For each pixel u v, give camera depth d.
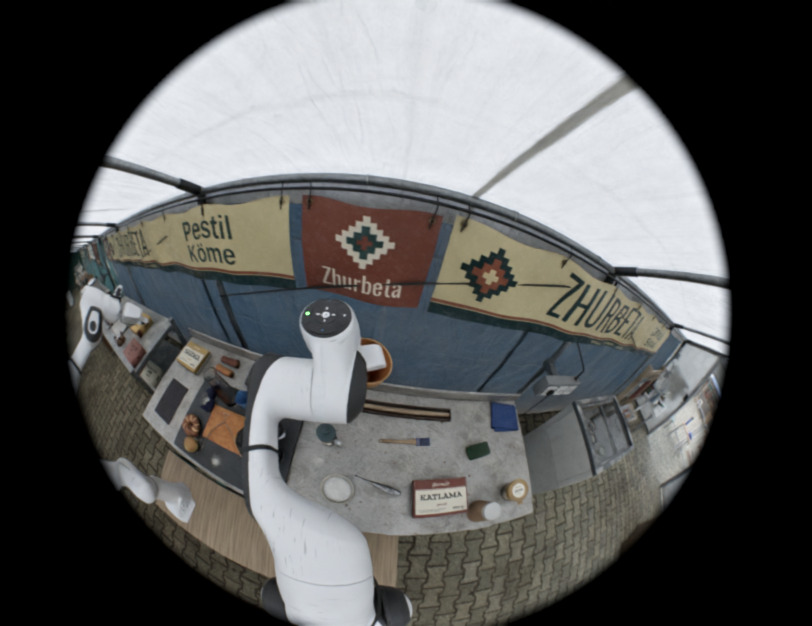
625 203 0.209
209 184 0.492
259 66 0.075
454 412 0.852
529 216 0.563
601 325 0.769
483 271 0.672
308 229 0.619
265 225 0.607
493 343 1.063
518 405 1.540
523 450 0.697
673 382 0.947
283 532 0.088
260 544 0.280
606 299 0.660
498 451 0.700
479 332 0.998
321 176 0.515
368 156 0.419
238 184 0.500
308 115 0.233
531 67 0.065
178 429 0.428
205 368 0.720
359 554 0.093
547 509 0.858
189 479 0.347
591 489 0.867
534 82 0.087
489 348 1.094
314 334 0.236
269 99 0.161
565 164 0.225
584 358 1.112
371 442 0.694
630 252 0.392
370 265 0.701
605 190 0.221
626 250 0.400
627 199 0.192
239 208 0.548
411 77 0.143
